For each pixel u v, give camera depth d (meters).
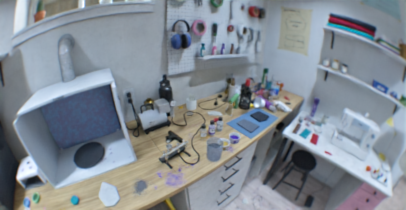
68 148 0.553
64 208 0.273
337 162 0.712
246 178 1.501
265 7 1.333
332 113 1.136
